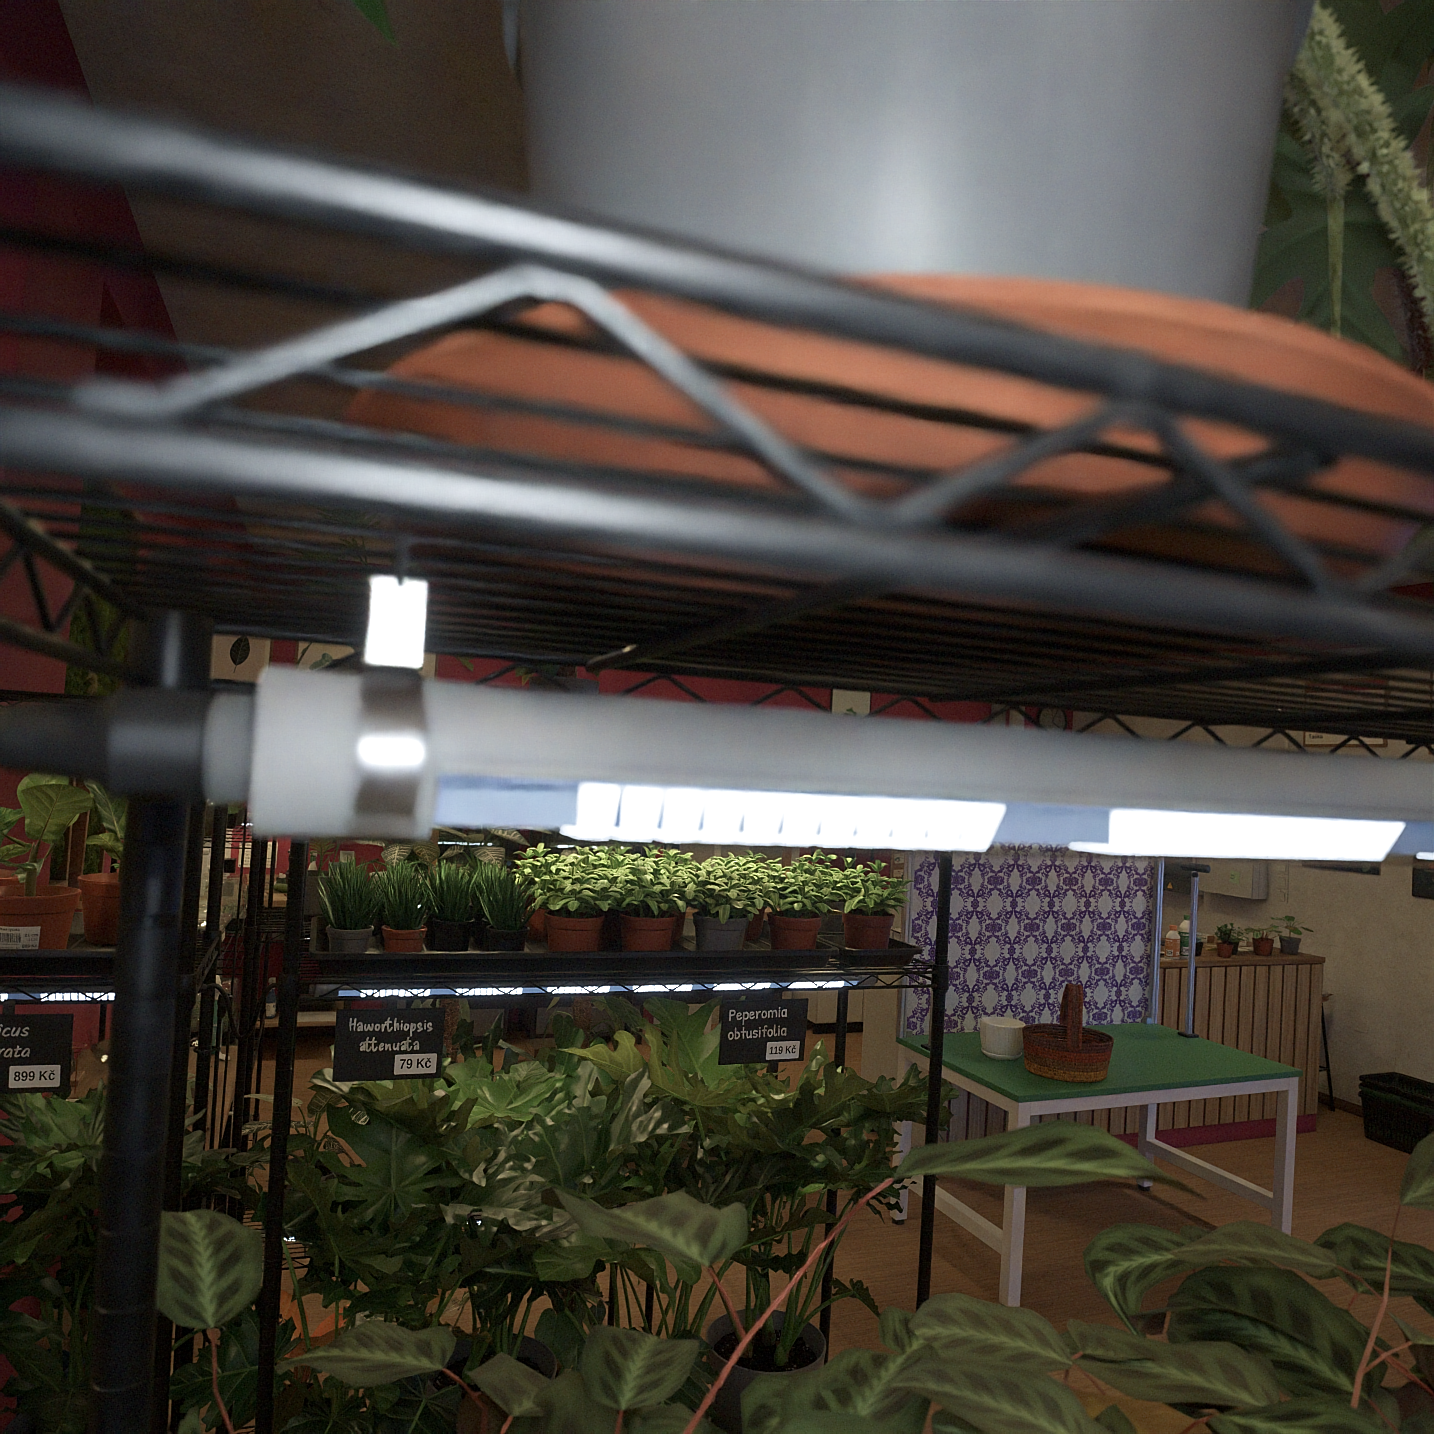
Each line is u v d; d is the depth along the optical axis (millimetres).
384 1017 1272
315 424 131
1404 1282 572
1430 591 5113
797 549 82
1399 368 159
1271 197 596
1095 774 230
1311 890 6075
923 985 1543
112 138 66
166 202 2166
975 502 159
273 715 171
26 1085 1139
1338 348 151
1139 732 7488
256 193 69
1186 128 196
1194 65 195
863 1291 1602
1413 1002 5440
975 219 185
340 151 1952
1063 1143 383
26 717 166
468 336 168
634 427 124
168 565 240
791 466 83
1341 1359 507
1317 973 5391
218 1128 2475
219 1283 405
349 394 3322
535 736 186
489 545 202
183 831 344
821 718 214
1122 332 145
